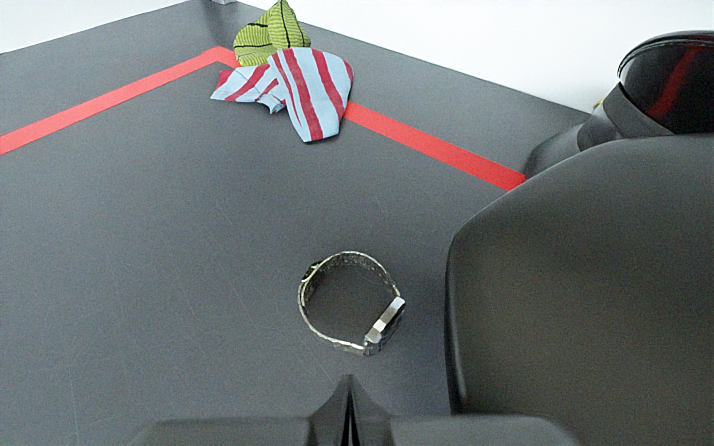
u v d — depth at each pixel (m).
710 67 0.141
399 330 0.183
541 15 0.314
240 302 0.191
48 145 0.280
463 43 0.377
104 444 0.144
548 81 0.351
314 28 0.483
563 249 0.111
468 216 0.243
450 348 0.110
